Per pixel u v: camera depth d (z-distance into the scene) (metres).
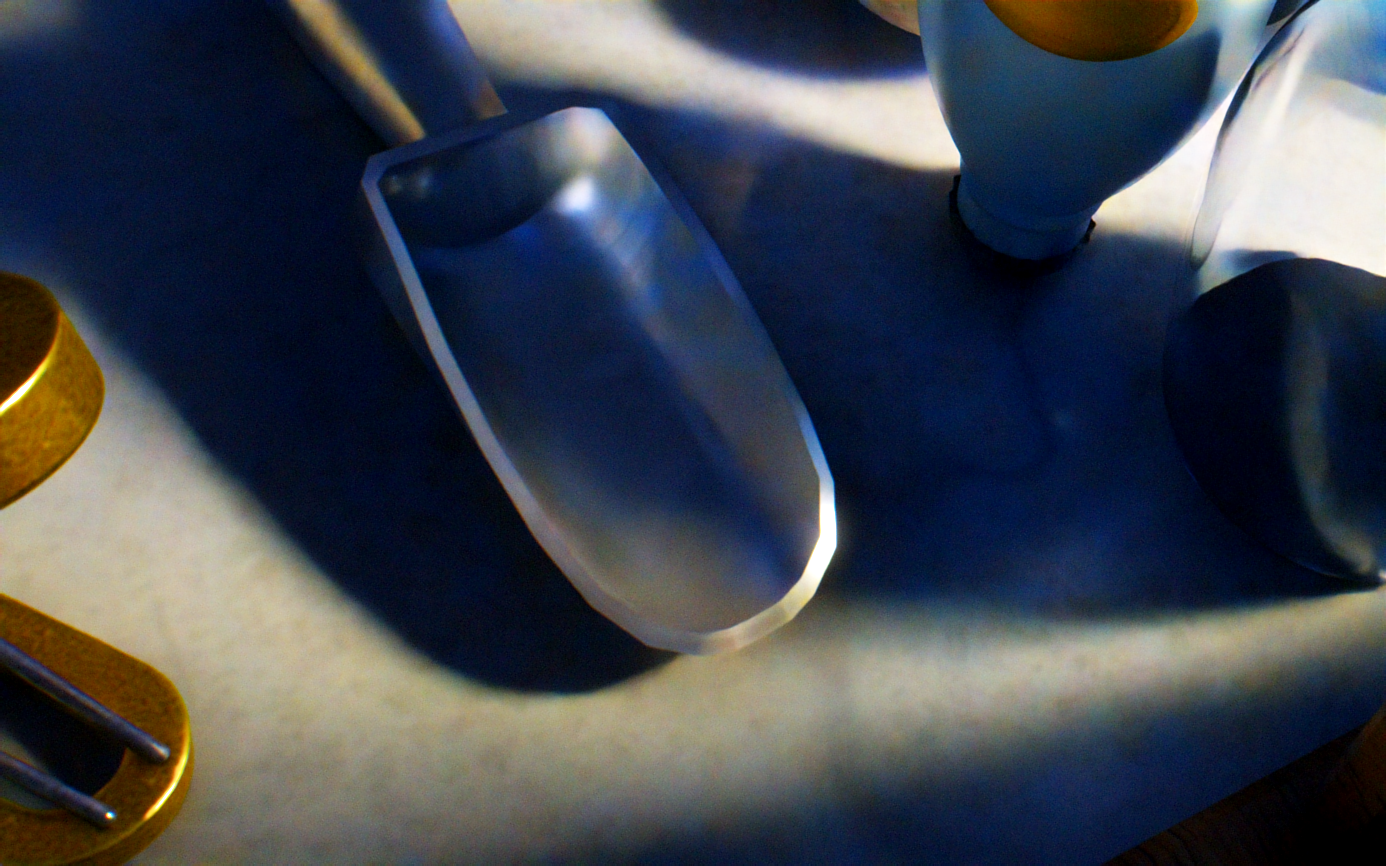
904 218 0.334
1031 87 0.275
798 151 0.337
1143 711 0.284
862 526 0.290
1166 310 0.339
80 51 0.303
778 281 0.316
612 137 0.298
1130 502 0.309
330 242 0.294
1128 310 0.336
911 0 0.341
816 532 0.270
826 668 0.272
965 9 0.273
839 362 0.309
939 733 0.271
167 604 0.249
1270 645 0.298
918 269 0.328
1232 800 0.268
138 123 0.298
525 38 0.335
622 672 0.262
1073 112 0.277
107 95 0.299
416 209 0.284
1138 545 0.303
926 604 0.284
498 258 0.299
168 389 0.269
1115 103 0.276
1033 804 0.268
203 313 0.279
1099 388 0.322
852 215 0.331
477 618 0.261
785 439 0.278
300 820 0.236
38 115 0.293
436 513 0.269
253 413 0.271
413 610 0.259
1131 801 0.273
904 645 0.279
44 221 0.281
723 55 0.347
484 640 0.259
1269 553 0.310
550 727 0.254
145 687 0.233
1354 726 0.293
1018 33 0.269
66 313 0.272
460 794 0.244
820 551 0.269
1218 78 0.284
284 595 0.255
